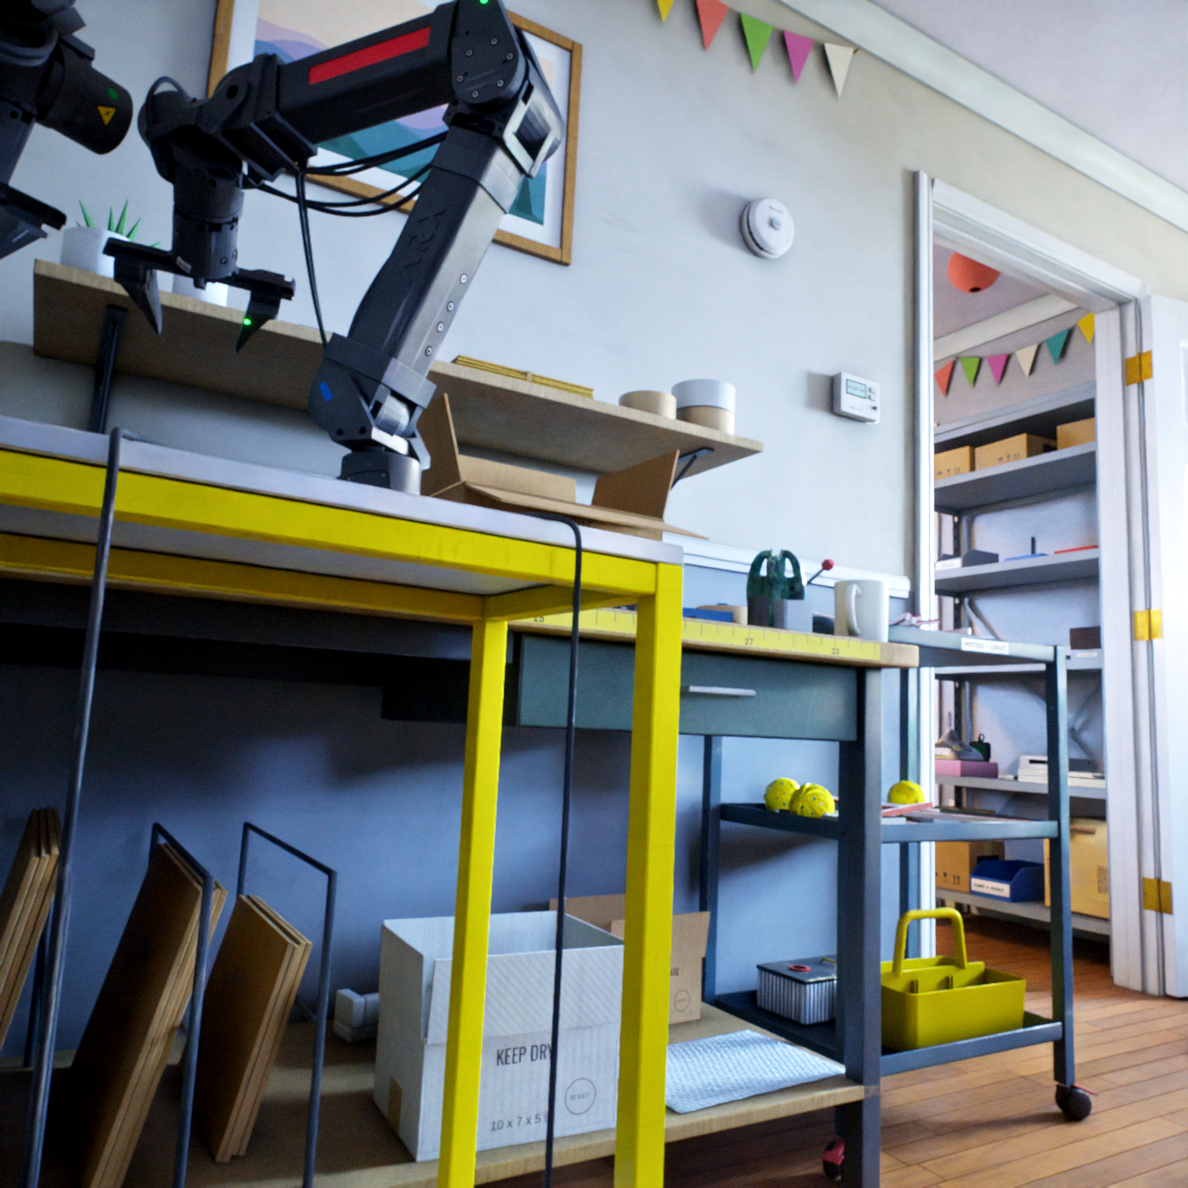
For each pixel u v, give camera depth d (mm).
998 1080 1874
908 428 2284
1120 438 2849
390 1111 1077
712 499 1949
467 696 1193
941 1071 1910
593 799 1736
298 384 1403
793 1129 1594
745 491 1997
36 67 734
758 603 1294
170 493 503
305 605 925
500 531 615
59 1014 1278
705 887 1778
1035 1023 1757
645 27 1978
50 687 1309
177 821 1375
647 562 693
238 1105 972
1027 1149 1558
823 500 2113
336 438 696
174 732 1384
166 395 1423
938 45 2393
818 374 2143
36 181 1360
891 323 2289
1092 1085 1871
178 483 506
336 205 861
